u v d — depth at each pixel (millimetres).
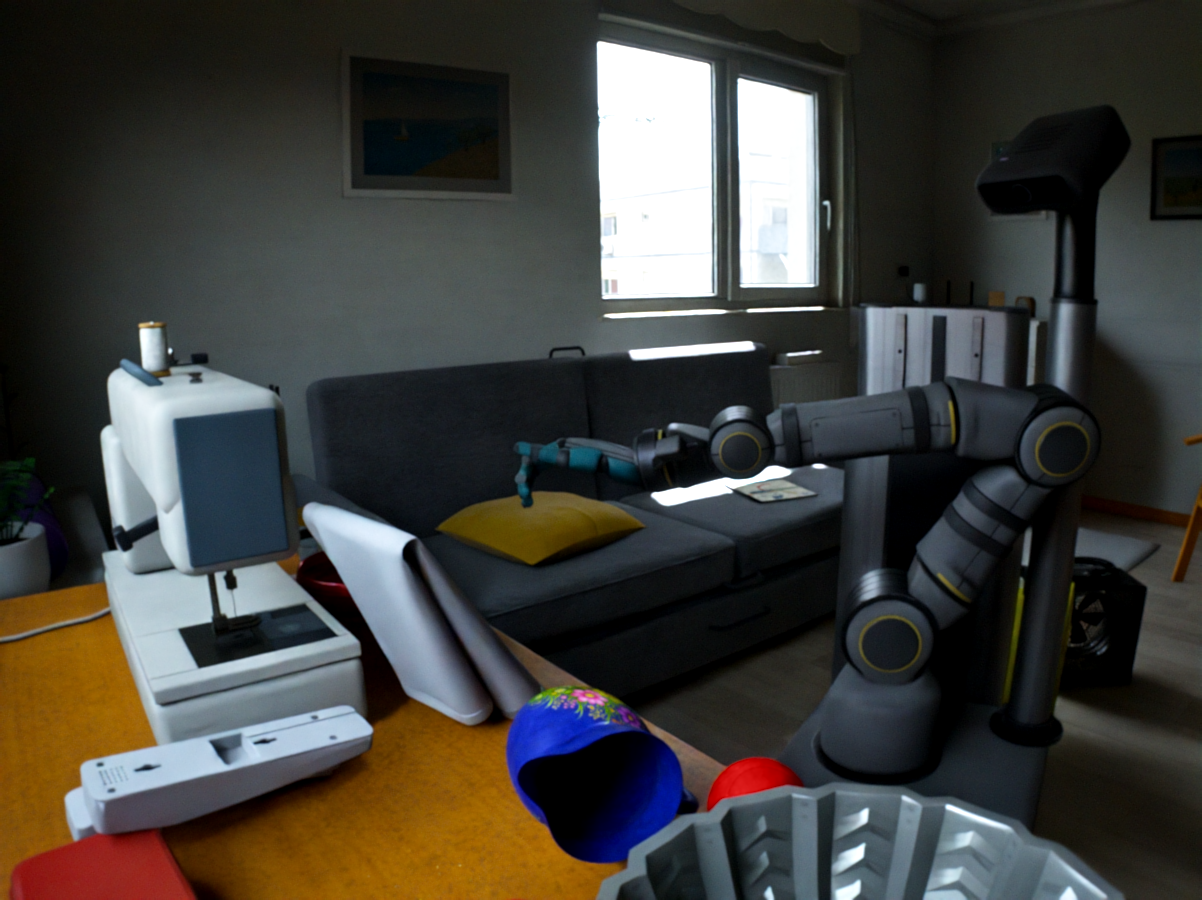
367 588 635
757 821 437
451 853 524
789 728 2034
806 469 2970
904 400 776
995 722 926
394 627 651
